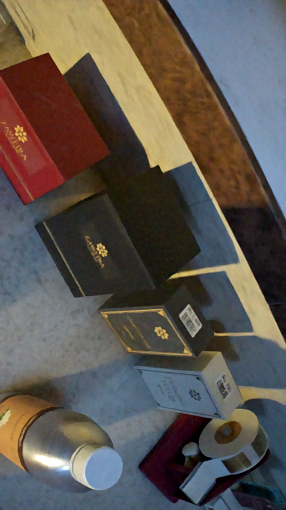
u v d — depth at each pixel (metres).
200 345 0.444
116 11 0.155
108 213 0.376
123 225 0.371
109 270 0.418
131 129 0.471
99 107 0.484
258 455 0.484
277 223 0.162
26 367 0.447
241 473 0.491
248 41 0.174
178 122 0.167
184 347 0.441
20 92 0.382
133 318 0.471
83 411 0.479
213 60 0.154
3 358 0.433
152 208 0.394
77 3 0.415
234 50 0.165
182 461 0.537
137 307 0.453
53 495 0.434
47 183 0.420
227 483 0.487
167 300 0.426
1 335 0.436
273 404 0.566
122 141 0.490
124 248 0.385
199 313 0.450
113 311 0.491
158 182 0.403
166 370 0.483
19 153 0.422
